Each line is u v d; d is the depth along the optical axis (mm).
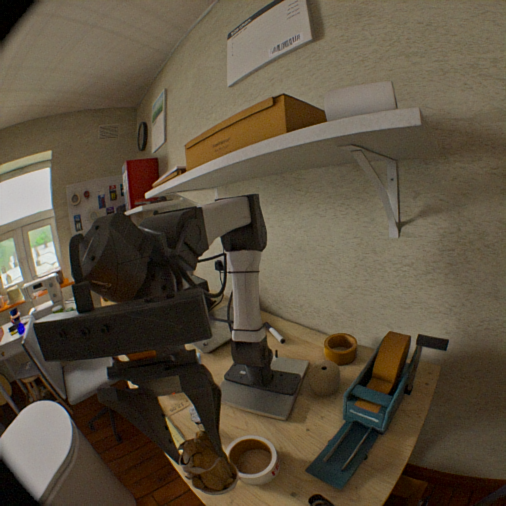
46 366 545
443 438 528
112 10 368
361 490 224
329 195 613
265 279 882
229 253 468
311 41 480
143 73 1135
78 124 1186
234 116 368
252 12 561
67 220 1301
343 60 461
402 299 552
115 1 318
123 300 153
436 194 438
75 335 76
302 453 321
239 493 226
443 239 452
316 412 424
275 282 849
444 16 254
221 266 992
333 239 642
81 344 77
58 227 1228
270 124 332
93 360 967
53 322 69
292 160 428
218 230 326
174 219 218
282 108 310
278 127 325
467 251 421
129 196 1236
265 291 903
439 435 538
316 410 430
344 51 448
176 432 342
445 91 347
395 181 488
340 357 562
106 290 135
